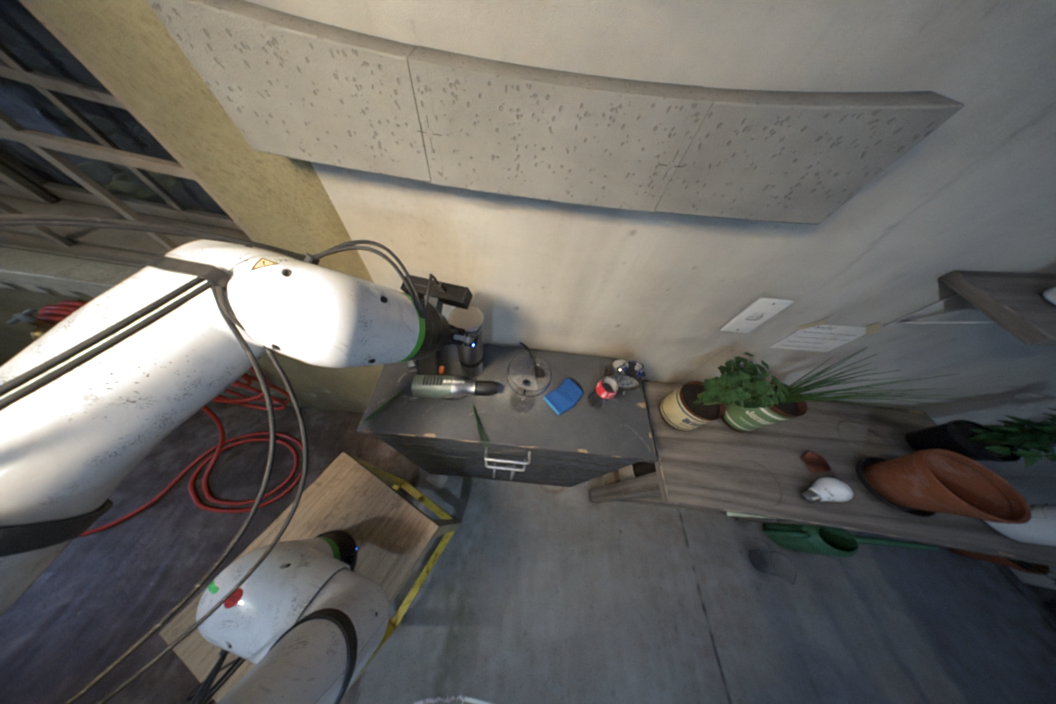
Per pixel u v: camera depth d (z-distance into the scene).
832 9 0.306
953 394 0.908
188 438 1.476
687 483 0.783
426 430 0.679
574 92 0.318
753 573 1.369
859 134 0.343
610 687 1.128
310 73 0.330
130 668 1.089
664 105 0.323
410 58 0.310
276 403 1.572
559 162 0.375
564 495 1.464
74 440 0.224
